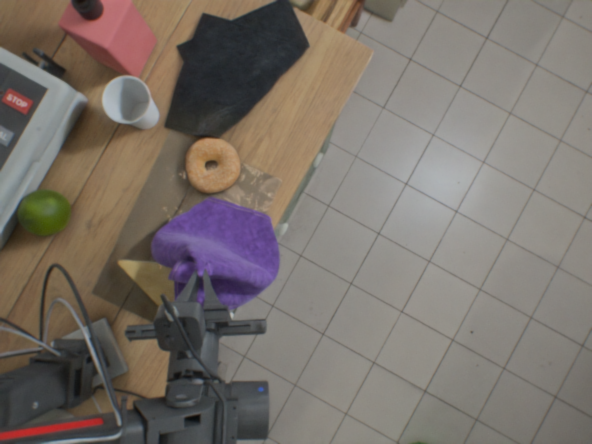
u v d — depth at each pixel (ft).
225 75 2.481
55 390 1.867
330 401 5.348
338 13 4.024
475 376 5.358
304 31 2.527
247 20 2.515
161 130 2.504
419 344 5.375
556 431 5.330
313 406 5.346
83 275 2.471
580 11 5.543
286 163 2.496
